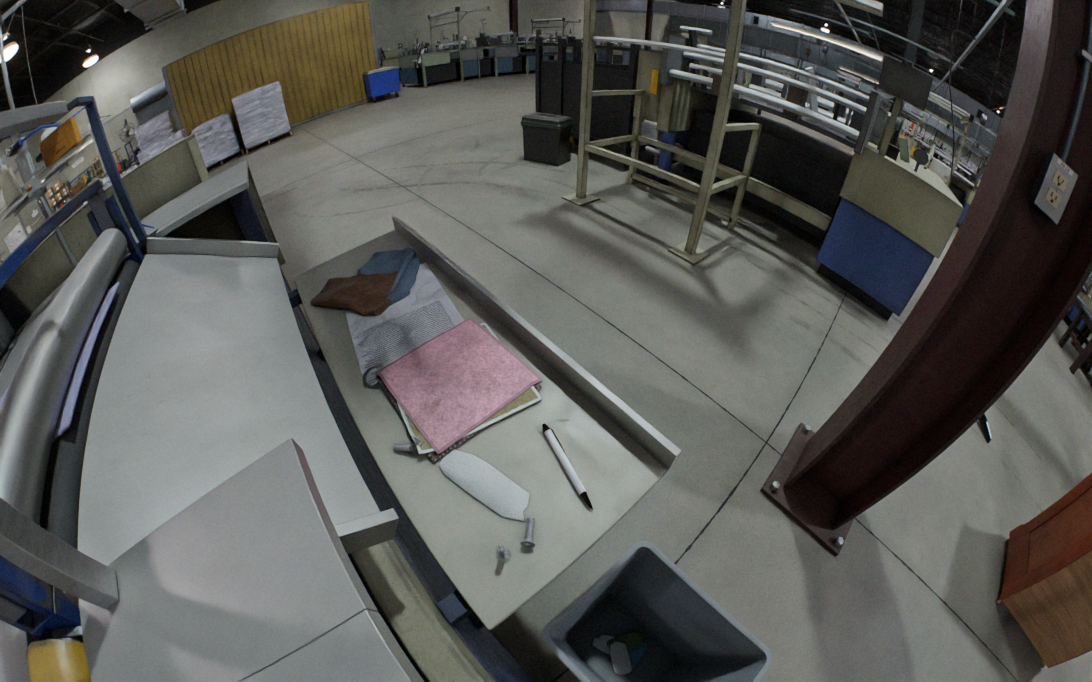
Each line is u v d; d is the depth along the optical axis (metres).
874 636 0.634
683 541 0.946
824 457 0.960
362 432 0.510
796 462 1.073
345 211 2.440
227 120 4.464
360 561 0.357
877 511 0.921
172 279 0.410
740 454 1.131
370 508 0.313
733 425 1.211
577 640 0.770
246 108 4.439
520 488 0.456
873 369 0.786
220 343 0.375
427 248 0.792
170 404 0.263
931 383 0.585
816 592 0.783
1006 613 0.432
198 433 0.263
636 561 0.657
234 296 0.469
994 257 0.353
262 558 0.123
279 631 0.102
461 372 0.579
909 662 0.525
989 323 0.407
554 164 2.925
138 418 0.224
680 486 1.066
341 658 0.100
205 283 0.453
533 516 0.435
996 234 0.331
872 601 0.714
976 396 0.450
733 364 1.407
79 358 0.199
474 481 0.462
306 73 5.720
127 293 0.334
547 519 0.432
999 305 0.373
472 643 0.376
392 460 0.481
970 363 0.476
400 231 0.899
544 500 0.449
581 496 0.446
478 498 0.446
